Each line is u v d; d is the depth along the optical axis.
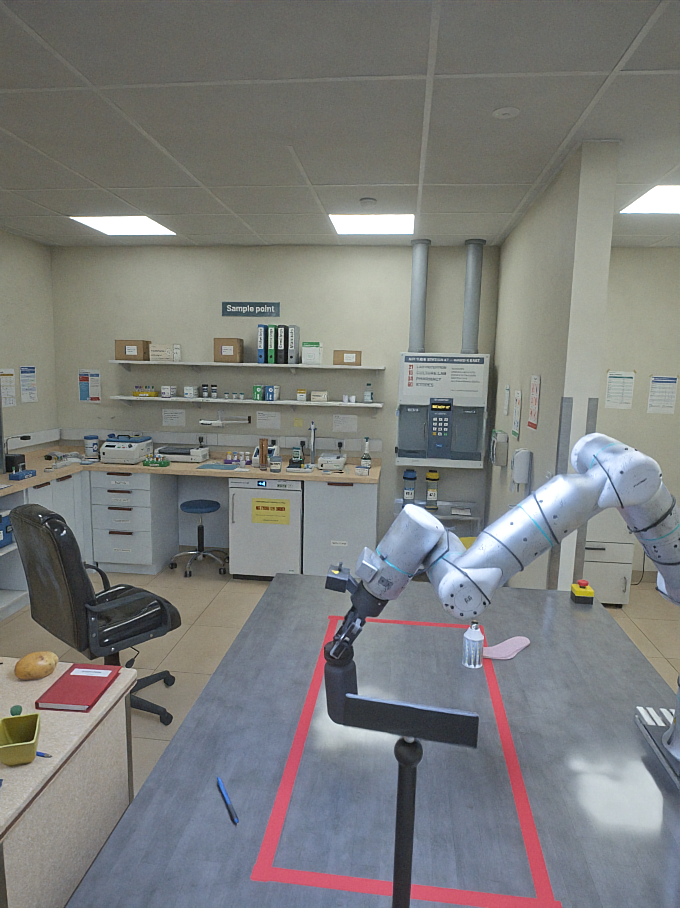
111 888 0.981
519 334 3.738
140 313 5.059
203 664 3.397
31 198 3.582
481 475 4.930
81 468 4.641
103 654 2.556
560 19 1.628
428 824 1.140
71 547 2.405
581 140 2.487
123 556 4.759
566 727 1.464
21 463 4.310
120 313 5.079
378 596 1.260
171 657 3.468
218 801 1.188
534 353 3.283
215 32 1.738
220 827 1.120
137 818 1.136
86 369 5.181
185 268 4.960
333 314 4.877
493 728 1.454
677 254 4.516
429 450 4.605
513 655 1.823
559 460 2.690
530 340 3.402
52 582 2.553
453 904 0.967
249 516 4.593
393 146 2.618
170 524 5.092
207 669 3.343
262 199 3.514
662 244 4.438
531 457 3.228
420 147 2.621
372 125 2.394
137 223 4.179
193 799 1.191
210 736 1.397
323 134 2.500
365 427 4.982
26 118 2.386
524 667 1.759
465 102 2.163
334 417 4.993
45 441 5.033
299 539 4.575
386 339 4.857
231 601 4.313
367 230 4.243
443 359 4.497
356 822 1.142
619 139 2.455
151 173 3.067
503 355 4.316
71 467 4.553
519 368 3.696
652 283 4.566
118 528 4.729
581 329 2.600
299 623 2.027
